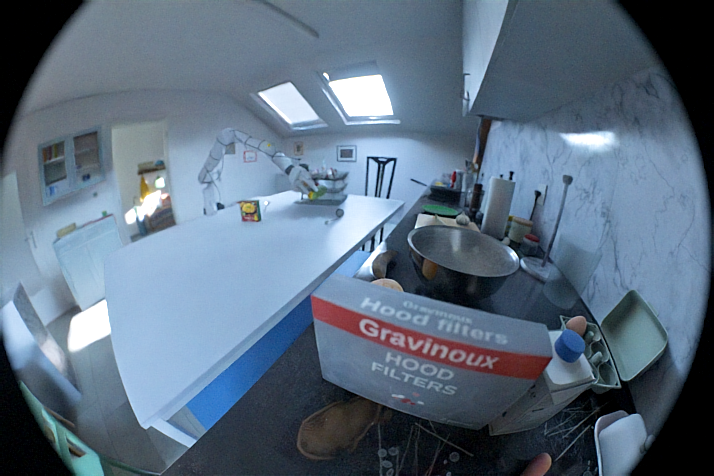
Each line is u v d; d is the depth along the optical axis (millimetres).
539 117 562
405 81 1877
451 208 1065
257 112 3019
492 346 104
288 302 511
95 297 1086
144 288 475
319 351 193
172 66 1115
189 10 491
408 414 171
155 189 3211
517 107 577
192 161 2261
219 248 788
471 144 2520
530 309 304
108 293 400
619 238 185
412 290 389
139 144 2536
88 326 798
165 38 648
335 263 719
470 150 2563
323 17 1004
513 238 643
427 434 146
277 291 546
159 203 3383
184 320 395
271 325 475
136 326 329
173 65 1106
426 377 137
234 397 659
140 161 2687
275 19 944
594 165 265
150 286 491
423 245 434
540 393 91
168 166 2039
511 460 89
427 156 2901
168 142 1873
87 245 984
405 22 1026
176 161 2065
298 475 107
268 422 156
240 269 642
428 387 141
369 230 1009
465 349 112
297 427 156
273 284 576
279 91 2516
